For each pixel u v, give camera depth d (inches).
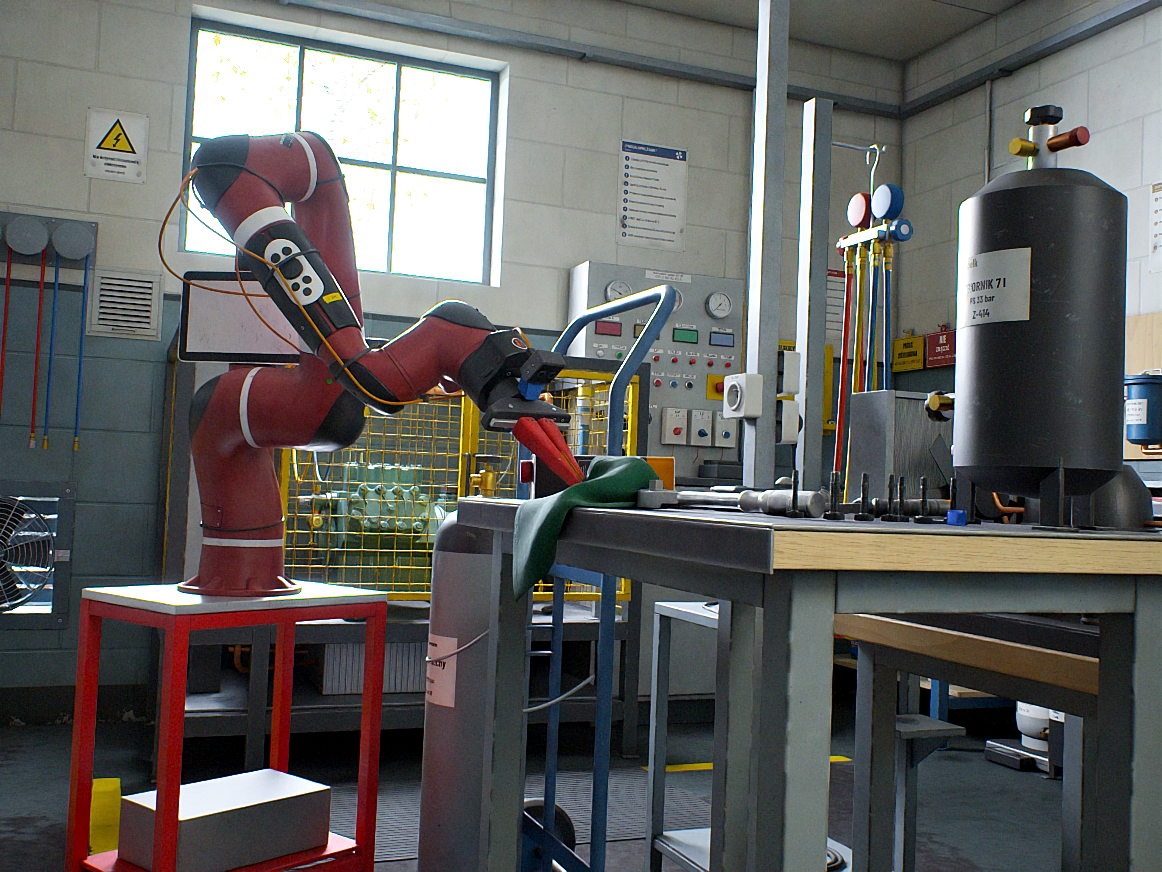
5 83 153.90
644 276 178.96
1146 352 155.44
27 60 154.98
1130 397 150.76
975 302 45.19
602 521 48.26
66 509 155.02
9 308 153.28
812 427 83.97
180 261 161.56
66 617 154.63
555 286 182.62
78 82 157.28
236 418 74.17
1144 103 158.96
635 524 45.21
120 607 73.48
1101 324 43.37
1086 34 167.70
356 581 145.76
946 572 40.31
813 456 83.93
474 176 183.50
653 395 178.94
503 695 65.94
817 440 84.10
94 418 156.79
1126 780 43.49
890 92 208.10
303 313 61.99
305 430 73.85
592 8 186.46
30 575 152.35
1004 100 184.64
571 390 176.87
